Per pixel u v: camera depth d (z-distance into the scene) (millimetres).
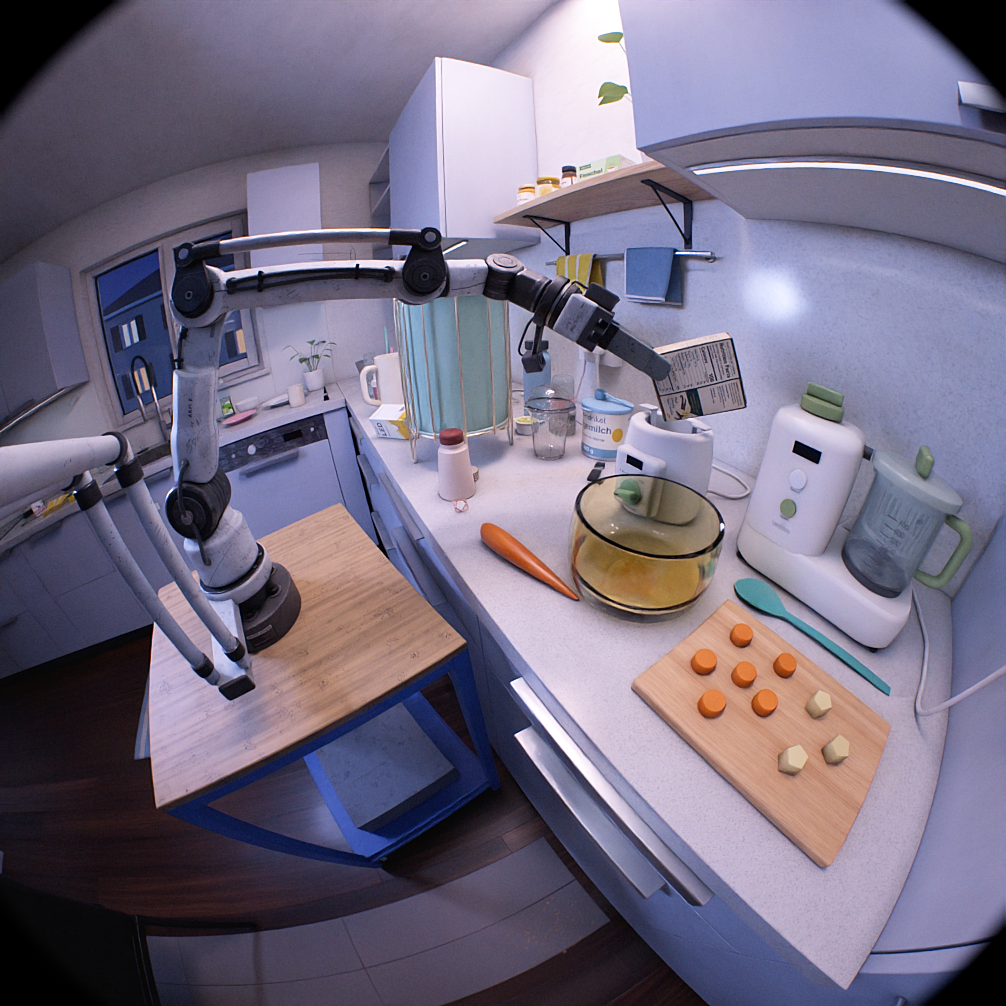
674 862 163
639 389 841
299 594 478
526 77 557
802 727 196
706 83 137
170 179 660
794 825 128
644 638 330
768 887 101
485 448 761
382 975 311
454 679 462
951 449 234
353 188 1274
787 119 109
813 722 196
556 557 449
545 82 528
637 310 743
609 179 449
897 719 165
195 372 268
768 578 380
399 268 295
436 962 372
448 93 506
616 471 498
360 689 355
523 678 347
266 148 852
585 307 315
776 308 448
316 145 1006
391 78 624
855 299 307
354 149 1126
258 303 257
